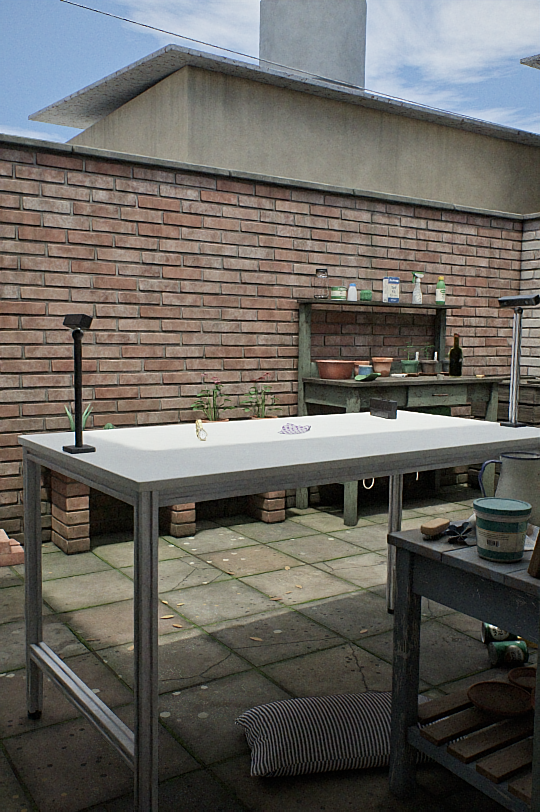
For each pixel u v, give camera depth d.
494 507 1.522
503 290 5.570
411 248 5.016
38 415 3.737
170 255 4.047
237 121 5.607
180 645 2.580
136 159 3.866
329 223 4.621
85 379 3.847
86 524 3.636
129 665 2.421
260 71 5.403
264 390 4.263
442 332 5.154
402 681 1.720
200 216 4.135
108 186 3.824
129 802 1.720
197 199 4.110
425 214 5.058
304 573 3.379
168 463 1.629
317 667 2.427
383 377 4.678
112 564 3.471
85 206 3.770
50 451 1.819
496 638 2.605
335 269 4.681
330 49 7.197
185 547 3.762
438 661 2.486
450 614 2.913
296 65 7.214
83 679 2.323
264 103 5.722
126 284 3.927
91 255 3.805
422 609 2.957
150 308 4.010
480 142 7.057
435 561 1.633
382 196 4.802
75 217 3.747
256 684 2.304
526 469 1.761
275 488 1.630
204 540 3.894
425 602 3.035
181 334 4.135
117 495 1.532
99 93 6.404
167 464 1.616
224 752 1.929
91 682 2.304
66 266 3.742
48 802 1.717
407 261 5.017
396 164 6.508
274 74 5.468
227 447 1.871
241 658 2.489
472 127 6.797
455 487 5.367
